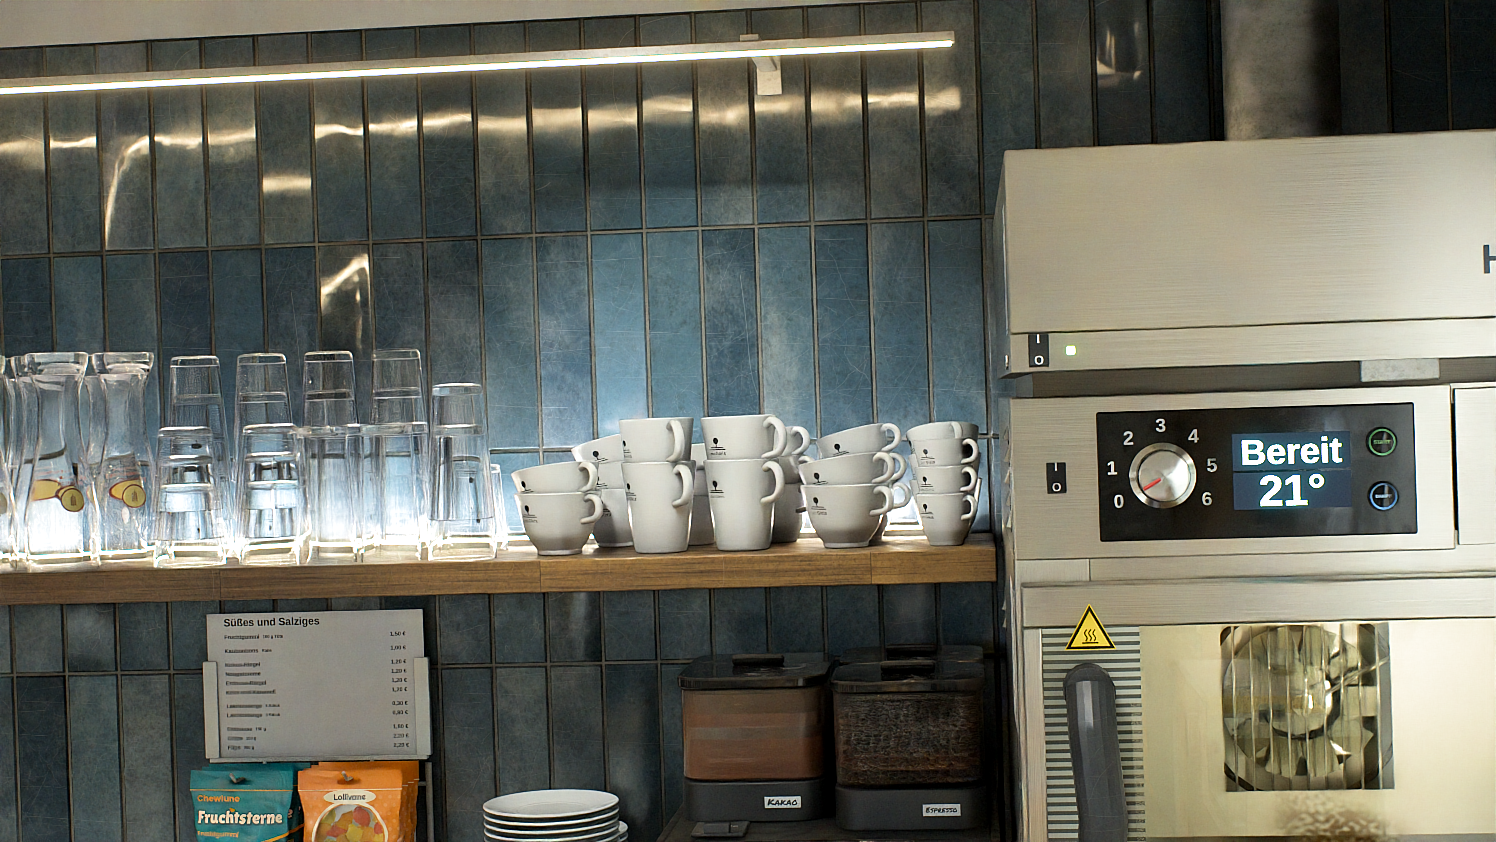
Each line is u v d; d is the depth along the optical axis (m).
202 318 2.570
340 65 2.320
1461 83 2.414
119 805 2.589
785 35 2.493
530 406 2.530
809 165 2.495
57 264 2.588
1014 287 1.680
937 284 2.478
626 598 2.521
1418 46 2.418
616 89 2.514
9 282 2.595
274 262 2.560
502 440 2.534
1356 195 1.652
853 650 2.324
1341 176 1.653
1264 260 1.660
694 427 2.510
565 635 2.529
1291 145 1.657
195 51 2.566
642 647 2.519
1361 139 1.651
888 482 2.310
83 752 2.593
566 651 2.529
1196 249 1.665
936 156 2.476
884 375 2.486
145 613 2.582
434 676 2.546
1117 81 2.454
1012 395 2.471
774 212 2.496
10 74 2.591
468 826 2.544
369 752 2.539
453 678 2.543
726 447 2.296
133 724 2.586
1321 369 1.769
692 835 2.057
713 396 2.507
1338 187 1.654
